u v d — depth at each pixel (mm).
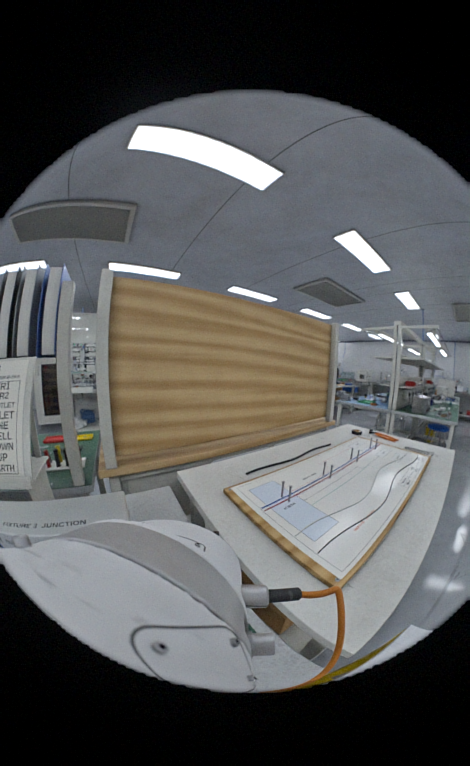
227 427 951
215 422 910
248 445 980
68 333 510
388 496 504
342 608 58
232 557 83
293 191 1037
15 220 524
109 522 52
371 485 572
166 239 1636
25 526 192
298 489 572
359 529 392
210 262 2172
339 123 380
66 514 270
